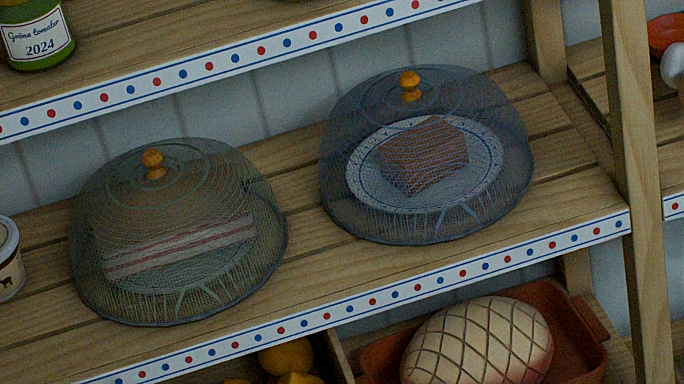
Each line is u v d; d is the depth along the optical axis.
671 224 2.282
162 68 1.565
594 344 2.084
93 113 1.573
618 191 1.834
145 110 1.968
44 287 1.885
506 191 1.873
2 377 1.777
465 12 2.004
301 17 1.580
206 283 1.839
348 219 1.879
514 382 2.035
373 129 1.998
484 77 2.046
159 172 1.810
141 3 1.653
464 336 2.035
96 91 1.560
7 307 1.866
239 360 2.167
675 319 2.388
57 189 1.999
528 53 2.053
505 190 1.825
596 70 2.016
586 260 2.222
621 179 1.810
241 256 1.833
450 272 1.797
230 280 1.845
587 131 1.957
